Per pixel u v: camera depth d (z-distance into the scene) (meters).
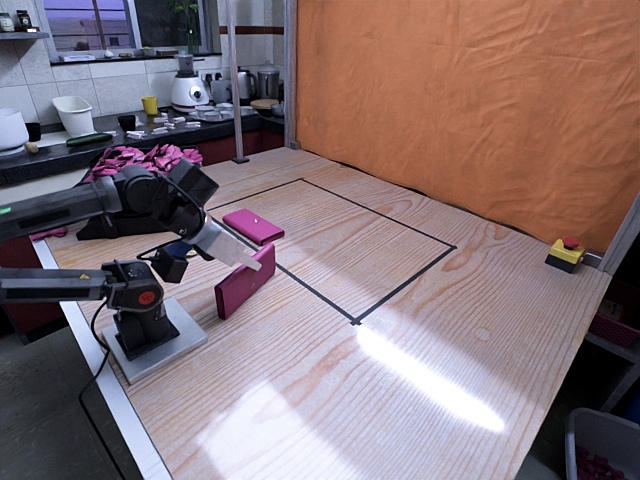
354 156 1.550
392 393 0.617
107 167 1.000
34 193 1.397
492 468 0.513
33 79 1.681
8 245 1.399
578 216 0.983
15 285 0.485
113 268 0.619
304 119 1.678
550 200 1.029
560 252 0.934
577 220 0.988
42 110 1.756
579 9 0.840
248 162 1.570
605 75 0.842
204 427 0.554
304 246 1.008
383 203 1.262
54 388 1.438
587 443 1.259
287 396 0.606
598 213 0.949
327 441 0.542
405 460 0.521
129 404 0.585
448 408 0.595
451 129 1.173
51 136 1.623
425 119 1.242
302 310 0.788
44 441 1.253
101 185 0.510
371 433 0.555
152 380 0.623
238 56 2.416
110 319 0.743
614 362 1.470
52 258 0.924
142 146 1.616
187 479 0.489
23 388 1.430
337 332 0.736
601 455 1.246
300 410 0.585
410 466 0.514
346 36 1.354
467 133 1.146
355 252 0.991
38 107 1.739
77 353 1.594
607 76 0.839
